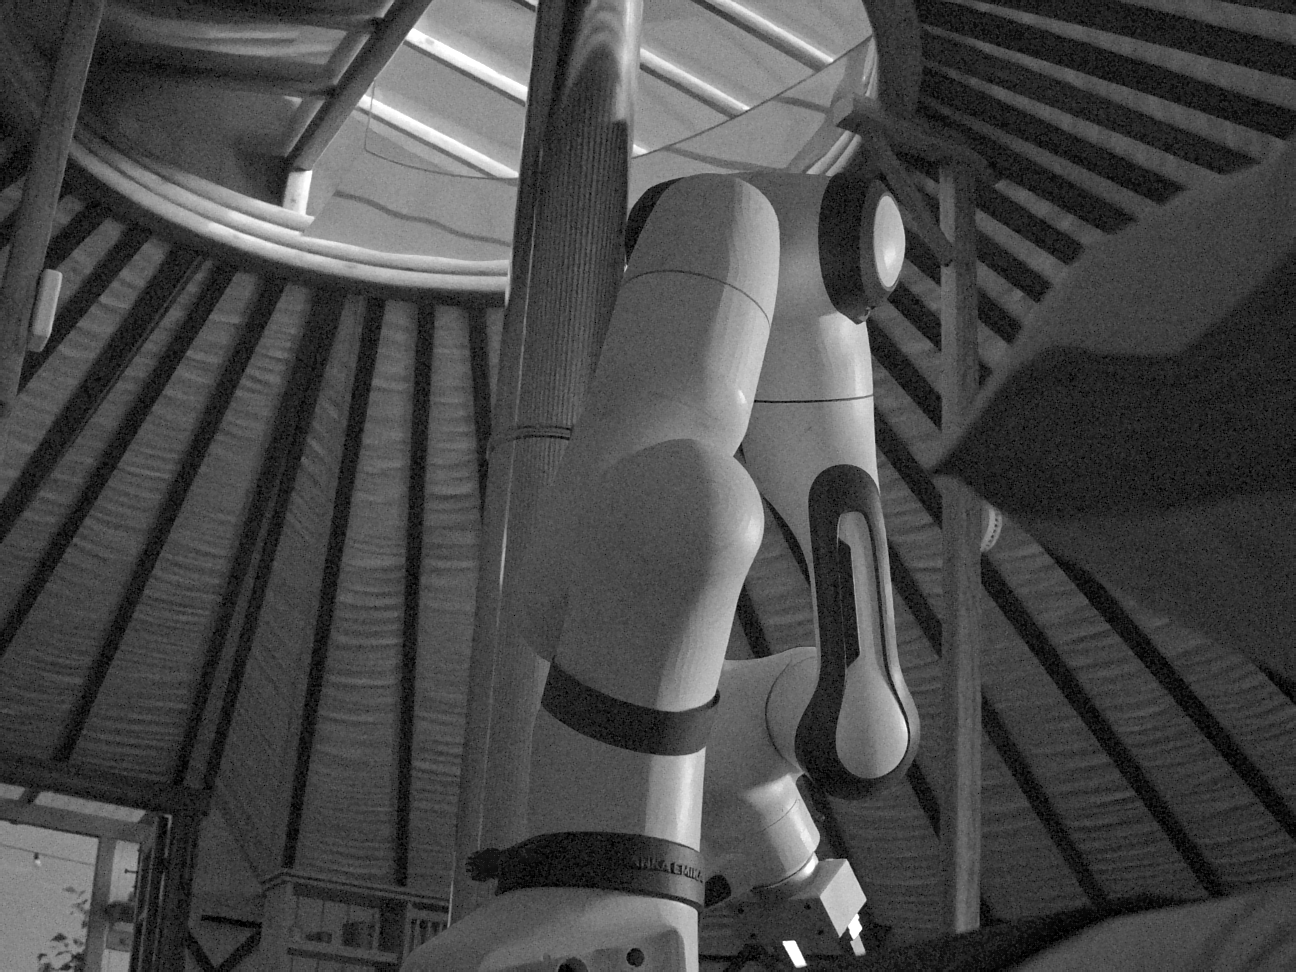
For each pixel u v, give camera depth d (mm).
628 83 3285
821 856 6092
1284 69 3058
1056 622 5029
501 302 4647
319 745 5907
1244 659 4835
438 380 4928
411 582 5376
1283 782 5153
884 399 4671
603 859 1116
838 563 1465
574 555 1187
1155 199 3658
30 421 4816
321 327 4782
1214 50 3118
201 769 6482
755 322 1299
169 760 6455
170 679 6051
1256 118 3251
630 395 1267
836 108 3765
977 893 3276
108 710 6186
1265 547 349
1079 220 3906
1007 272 4112
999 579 4966
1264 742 5053
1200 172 3561
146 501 5321
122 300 4605
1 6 3691
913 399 4573
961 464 398
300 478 5270
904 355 4538
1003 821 5727
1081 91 3535
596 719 1150
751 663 1556
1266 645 380
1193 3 3091
